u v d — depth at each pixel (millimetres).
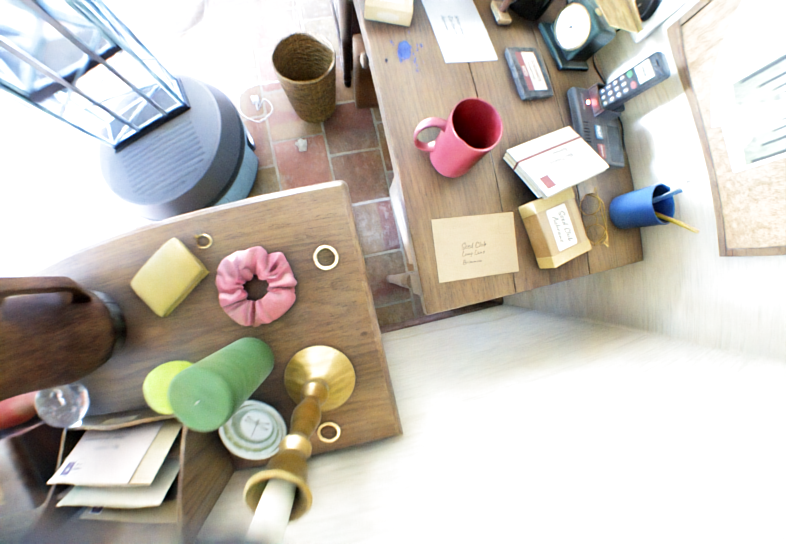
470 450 324
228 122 770
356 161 1092
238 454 310
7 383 139
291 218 313
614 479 217
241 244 308
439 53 379
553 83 408
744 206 247
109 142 648
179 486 228
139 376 306
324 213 317
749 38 212
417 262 410
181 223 296
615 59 386
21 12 791
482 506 238
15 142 832
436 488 275
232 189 880
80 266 281
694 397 270
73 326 214
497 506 233
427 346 789
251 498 141
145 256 294
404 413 449
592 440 279
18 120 825
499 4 363
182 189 745
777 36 203
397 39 368
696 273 372
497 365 554
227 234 305
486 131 342
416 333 965
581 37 331
